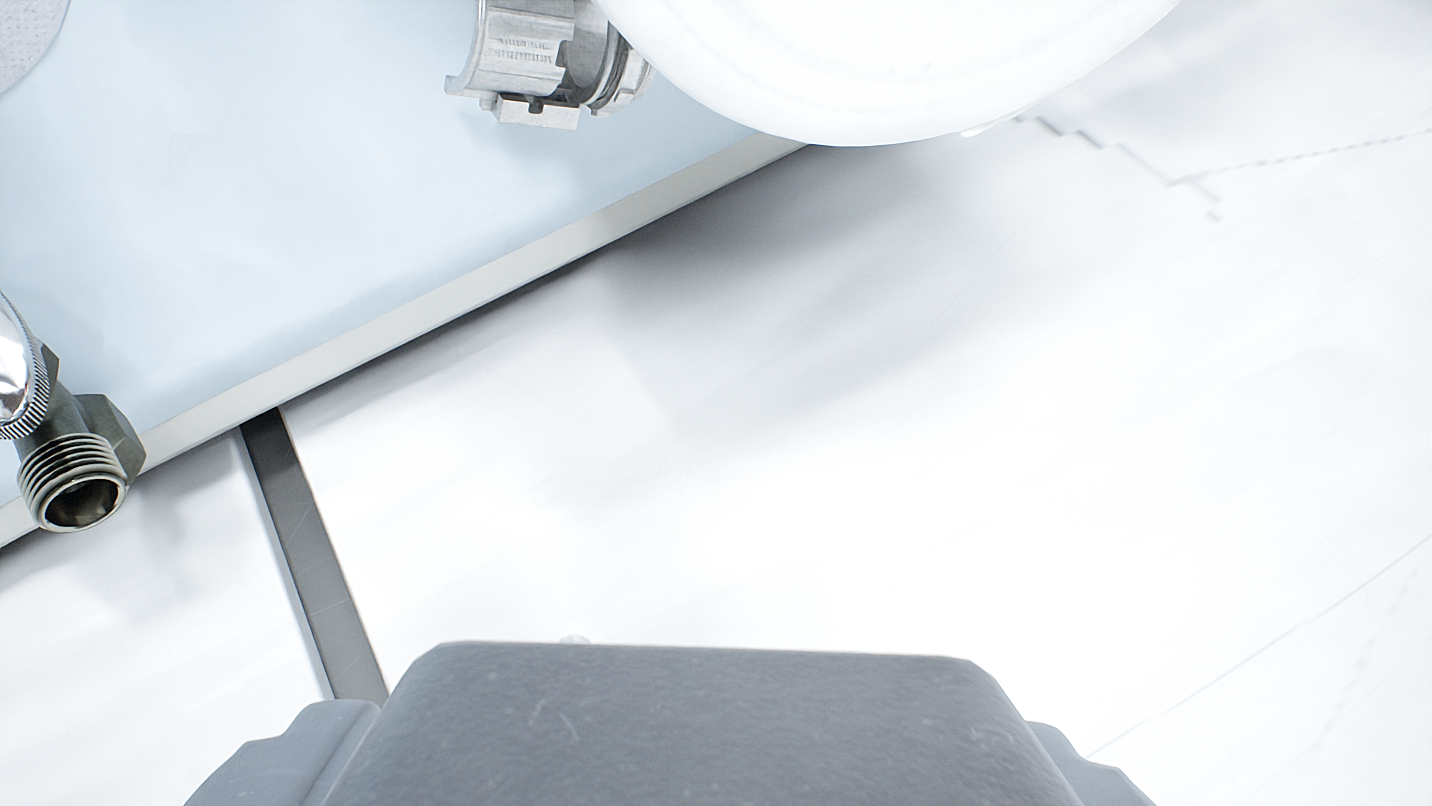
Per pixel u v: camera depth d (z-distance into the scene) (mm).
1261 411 286
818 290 336
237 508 323
